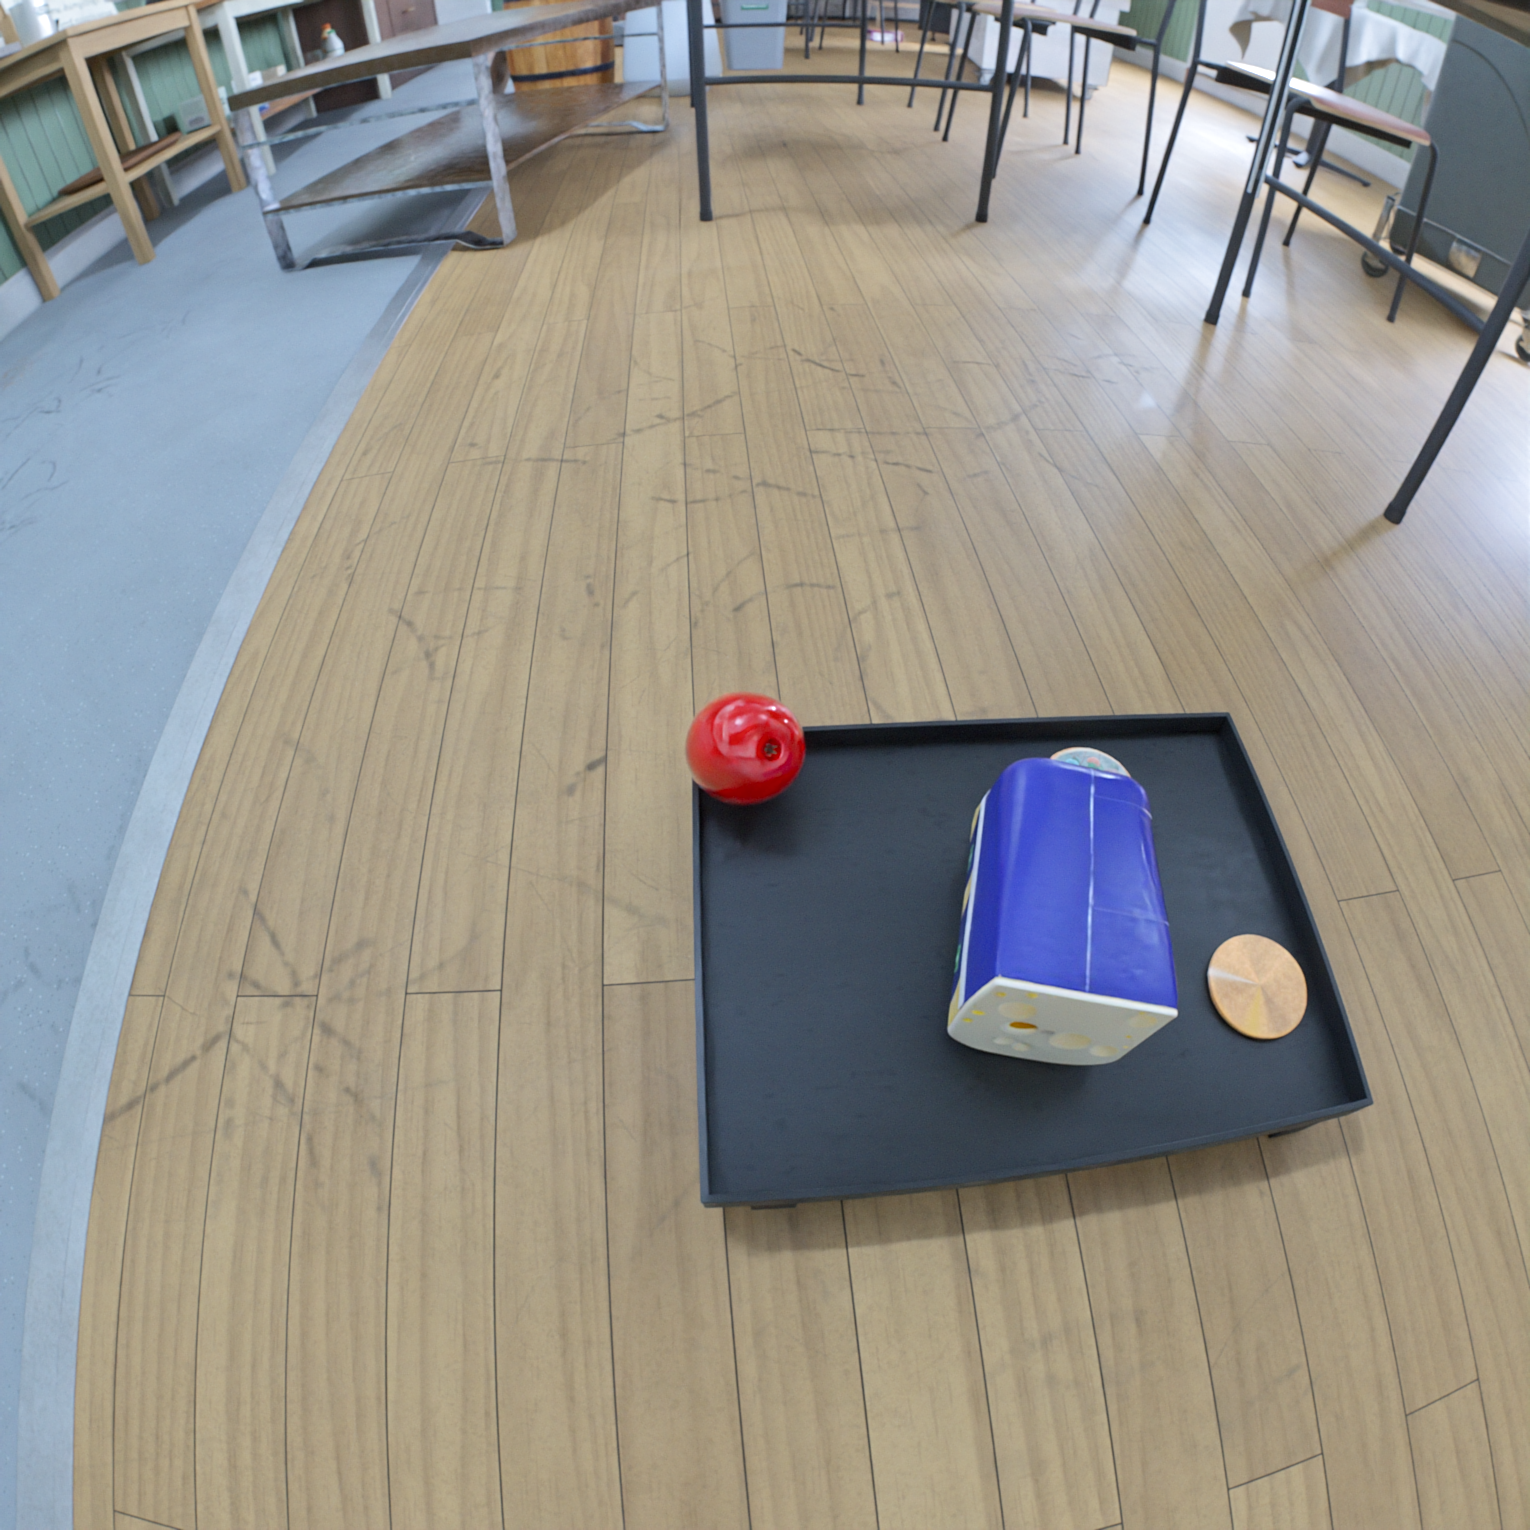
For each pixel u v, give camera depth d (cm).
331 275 142.1
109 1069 51.4
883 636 75.8
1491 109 104.8
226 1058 52.9
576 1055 54.1
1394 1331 40.4
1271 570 83.0
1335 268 155.9
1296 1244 44.9
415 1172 49.2
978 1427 40.2
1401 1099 49.9
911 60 323.0
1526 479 102.6
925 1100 48.5
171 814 65.0
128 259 184.4
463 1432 39.8
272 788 66.8
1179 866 57.5
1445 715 71.2
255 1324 42.3
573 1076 53.3
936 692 72.0
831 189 160.3
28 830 64.2
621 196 159.6
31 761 69.2
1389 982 55.3
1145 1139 46.5
